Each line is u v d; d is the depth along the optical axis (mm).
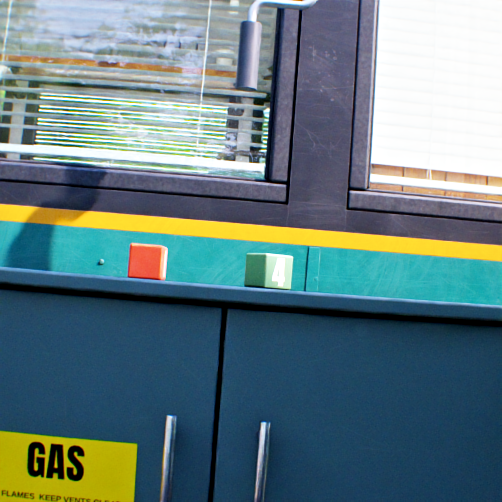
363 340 867
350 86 1275
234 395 853
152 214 1240
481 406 874
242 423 852
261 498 806
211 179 1253
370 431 863
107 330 846
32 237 1223
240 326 857
